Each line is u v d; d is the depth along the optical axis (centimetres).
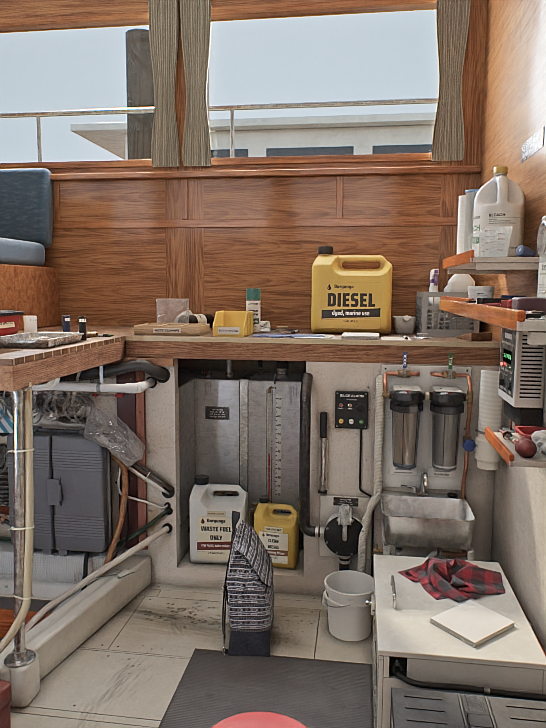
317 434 251.3
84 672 206.5
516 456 152.0
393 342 242.5
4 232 311.7
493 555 242.0
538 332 88.4
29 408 184.2
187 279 313.1
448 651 159.6
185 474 276.9
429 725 140.2
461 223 227.1
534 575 186.2
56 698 193.4
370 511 245.6
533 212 196.0
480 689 156.1
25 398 183.6
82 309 322.7
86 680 202.3
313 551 257.0
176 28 296.2
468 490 245.2
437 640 164.5
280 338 249.9
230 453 289.7
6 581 264.3
